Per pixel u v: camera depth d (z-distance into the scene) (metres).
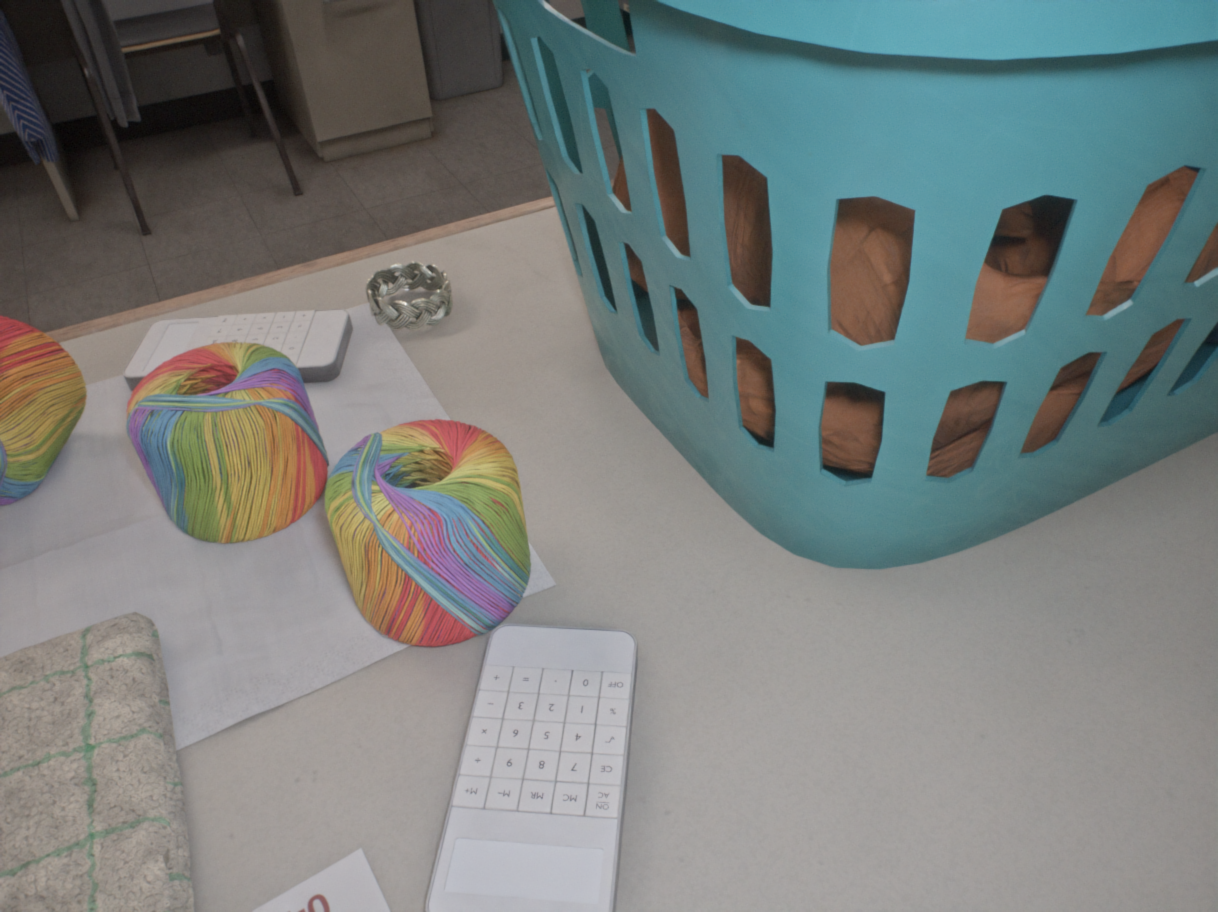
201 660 0.368
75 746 0.324
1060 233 0.418
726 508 0.424
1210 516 0.408
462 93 3.371
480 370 0.512
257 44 3.205
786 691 0.349
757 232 0.373
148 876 0.285
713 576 0.393
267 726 0.347
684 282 0.343
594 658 0.350
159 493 0.402
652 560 0.402
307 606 0.389
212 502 0.395
